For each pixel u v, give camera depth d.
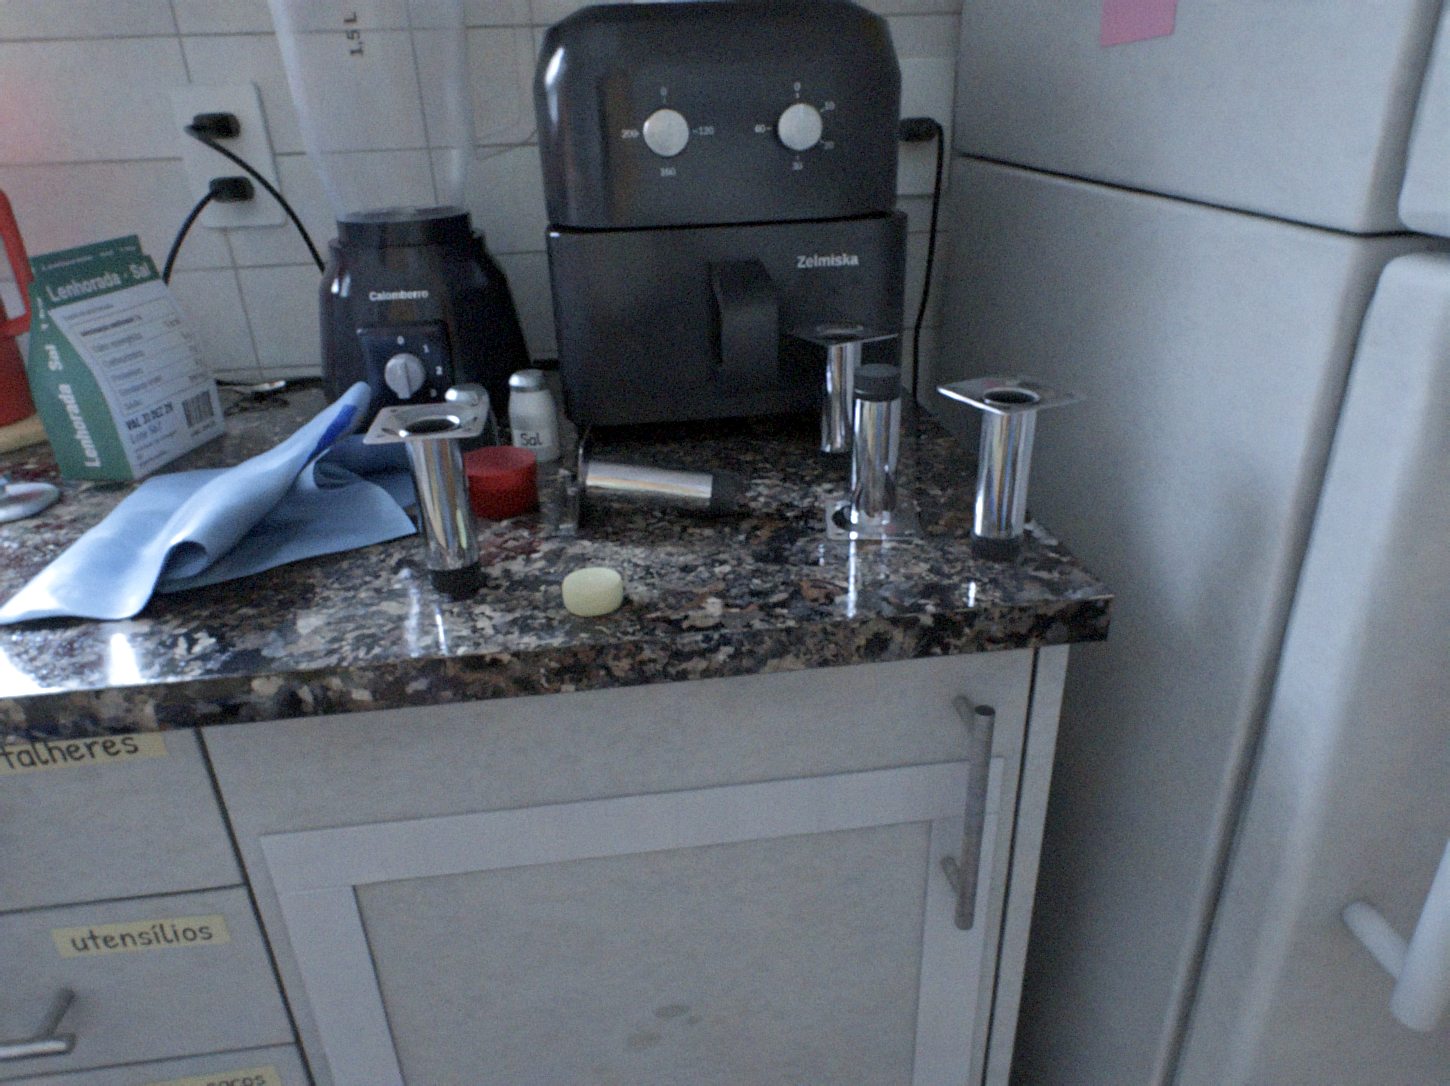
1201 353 0.566
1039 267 0.769
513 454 0.674
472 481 0.645
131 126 0.888
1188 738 0.613
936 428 0.795
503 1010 0.670
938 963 0.700
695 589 0.559
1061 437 0.755
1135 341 0.637
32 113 0.874
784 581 0.564
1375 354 0.437
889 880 0.664
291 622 0.539
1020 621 0.538
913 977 0.708
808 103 0.664
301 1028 0.654
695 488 0.631
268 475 0.603
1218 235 0.542
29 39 0.851
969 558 0.583
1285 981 0.561
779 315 0.724
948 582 0.557
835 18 0.656
